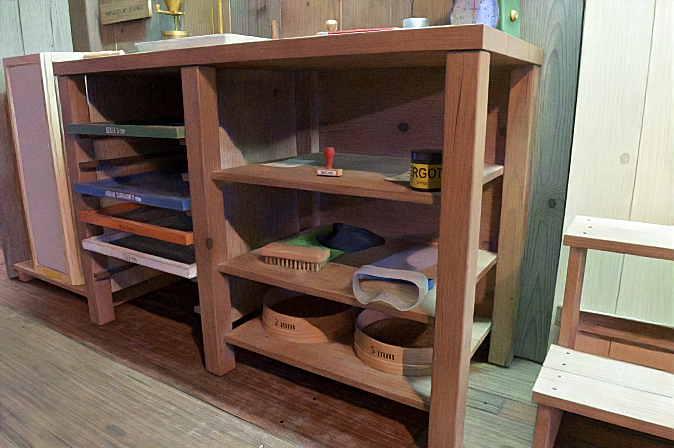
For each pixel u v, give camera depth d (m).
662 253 0.846
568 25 1.152
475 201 0.858
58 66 1.412
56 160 1.670
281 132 1.502
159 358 1.421
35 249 1.898
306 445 1.066
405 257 1.291
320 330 1.259
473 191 0.841
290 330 1.264
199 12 1.766
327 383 1.297
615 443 1.047
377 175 1.118
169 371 1.352
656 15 0.978
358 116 1.477
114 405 1.197
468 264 0.874
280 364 1.390
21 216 2.036
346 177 1.094
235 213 1.377
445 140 0.844
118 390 1.260
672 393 0.818
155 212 1.580
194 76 1.129
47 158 1.693
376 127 1.453
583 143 1.091
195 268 1.279
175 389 1.274
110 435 1.087
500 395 1.236
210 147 1.186
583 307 1.140
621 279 1.088
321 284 1.120
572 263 0.948
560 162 1.231
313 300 1.474
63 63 1.395
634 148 1.038
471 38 0.777
